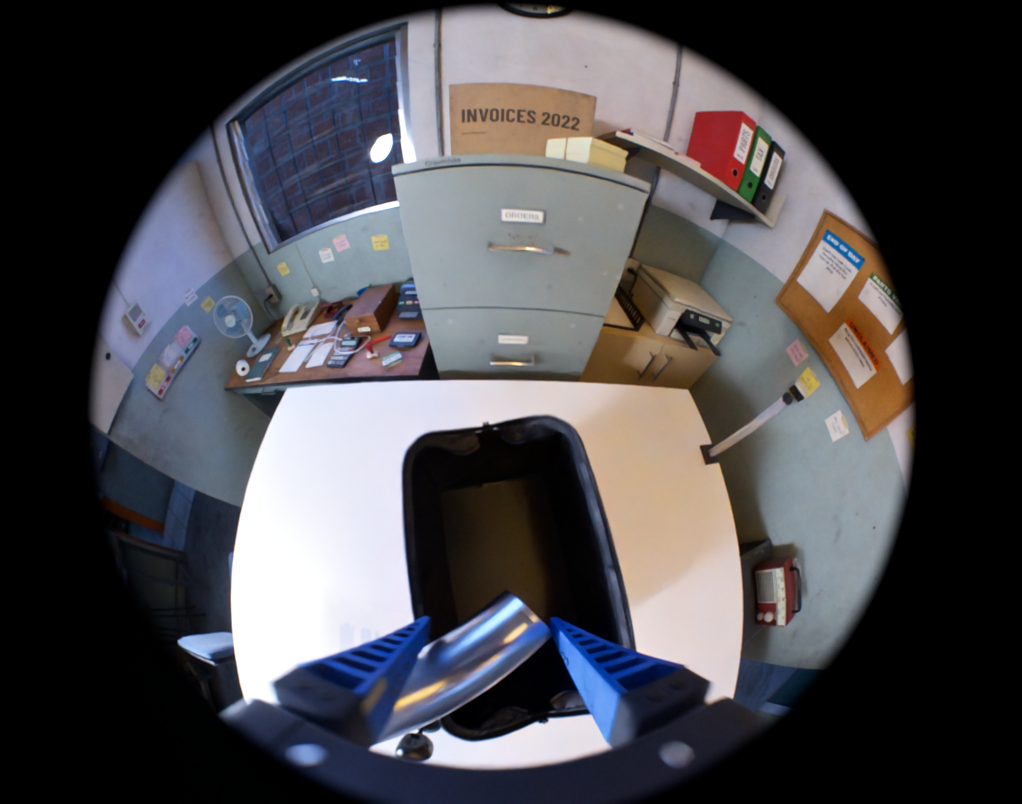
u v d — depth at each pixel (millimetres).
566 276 415
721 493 411
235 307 596
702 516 385
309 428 489
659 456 473
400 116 303
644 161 413
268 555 298
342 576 315
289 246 647
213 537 758
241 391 754
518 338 572
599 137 328
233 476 757
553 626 86
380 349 770
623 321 818
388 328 841
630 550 363
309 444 465
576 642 61
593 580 210
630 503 416
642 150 300
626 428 514
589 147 189
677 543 360
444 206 290
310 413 515
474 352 620
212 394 619
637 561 349
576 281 423
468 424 511
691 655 204
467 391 561
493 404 542
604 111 269
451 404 539
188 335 390
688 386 1007
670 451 480
